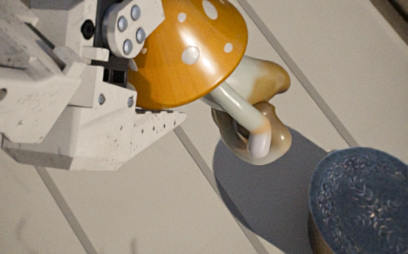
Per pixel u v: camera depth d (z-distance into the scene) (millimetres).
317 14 780
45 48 427
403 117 738
